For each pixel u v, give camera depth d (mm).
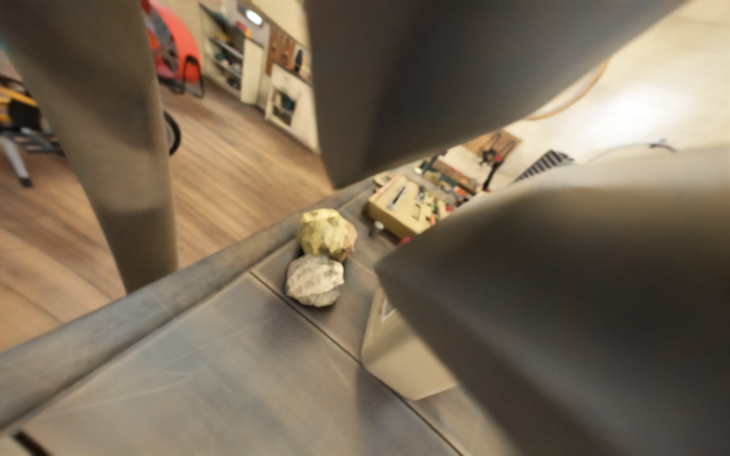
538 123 2283
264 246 209
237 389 120
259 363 134
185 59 2201
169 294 140
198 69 2356
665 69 1922
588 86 1836
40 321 669
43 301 700
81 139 212
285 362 140
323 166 2866
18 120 880
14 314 666
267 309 162
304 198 1917
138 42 196
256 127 2797
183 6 2932
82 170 232
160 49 2192
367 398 148
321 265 169
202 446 103
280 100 3078
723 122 1944
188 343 126
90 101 196
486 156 2146
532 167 707
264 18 215
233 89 3405
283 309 168
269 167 2067
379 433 137
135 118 217
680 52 1879
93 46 179
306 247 179
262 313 158
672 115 1993
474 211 53
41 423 95
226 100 3075
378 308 179
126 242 300
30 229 830
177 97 2320
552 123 2244
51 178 1007
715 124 1957
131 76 200
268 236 222
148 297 134
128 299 130
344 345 169
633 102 2025
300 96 2810
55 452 92
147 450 97
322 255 181
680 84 1928
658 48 1898
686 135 2013
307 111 2862
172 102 2166
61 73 183
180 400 109
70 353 108
